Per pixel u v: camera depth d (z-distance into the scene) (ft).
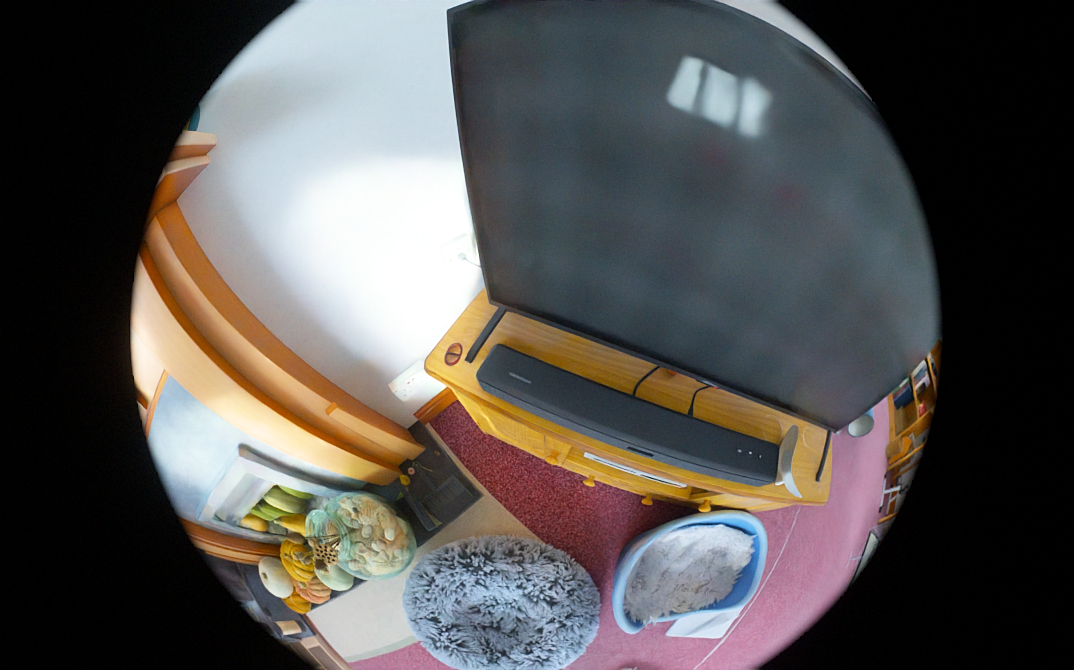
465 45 0.524
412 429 2.992
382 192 1.359
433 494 2.439
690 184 0.682
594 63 0.491
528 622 1.406
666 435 1.197
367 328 1.860
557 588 1.613
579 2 0.296
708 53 0.292
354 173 1.122
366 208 1.337
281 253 0.987
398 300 1.981
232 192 0.489
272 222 0.837
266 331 1.054
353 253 1.442
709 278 0.902
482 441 3.083
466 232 2.139
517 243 1.264
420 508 2.351
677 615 1.155
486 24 0.432
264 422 0.917
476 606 1.541
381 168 1.244
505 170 0.967
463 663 0.805
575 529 2.362
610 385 1.619
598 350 1.788
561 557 1.918
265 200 0.724
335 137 0.868
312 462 1.424
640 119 0.595
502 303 1.709
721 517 1.606
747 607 0.973
